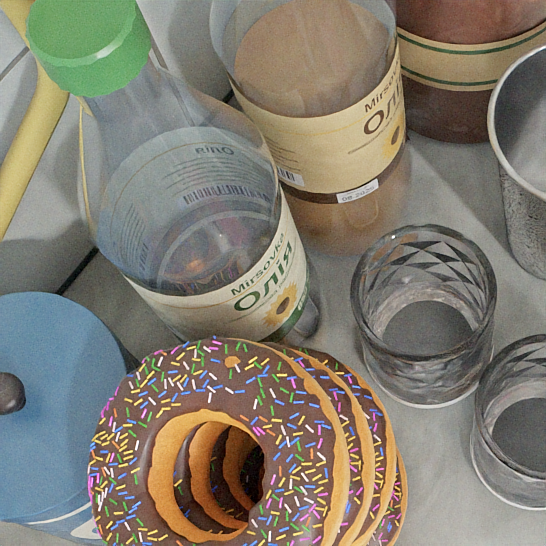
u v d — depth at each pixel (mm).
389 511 478
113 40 258
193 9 477
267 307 417
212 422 394
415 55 471
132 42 264
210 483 421
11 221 460
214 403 350
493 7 428
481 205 545
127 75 272
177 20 472
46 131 388
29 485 389
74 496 389
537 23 454
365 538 421
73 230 510
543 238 468
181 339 446
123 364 399
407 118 538
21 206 459
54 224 492
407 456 517
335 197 462
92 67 260
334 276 537
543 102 466
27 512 387
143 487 359
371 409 417
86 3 261
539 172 525
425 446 518
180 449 389
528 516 510
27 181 405
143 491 359
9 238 467
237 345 352
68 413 395
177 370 354
